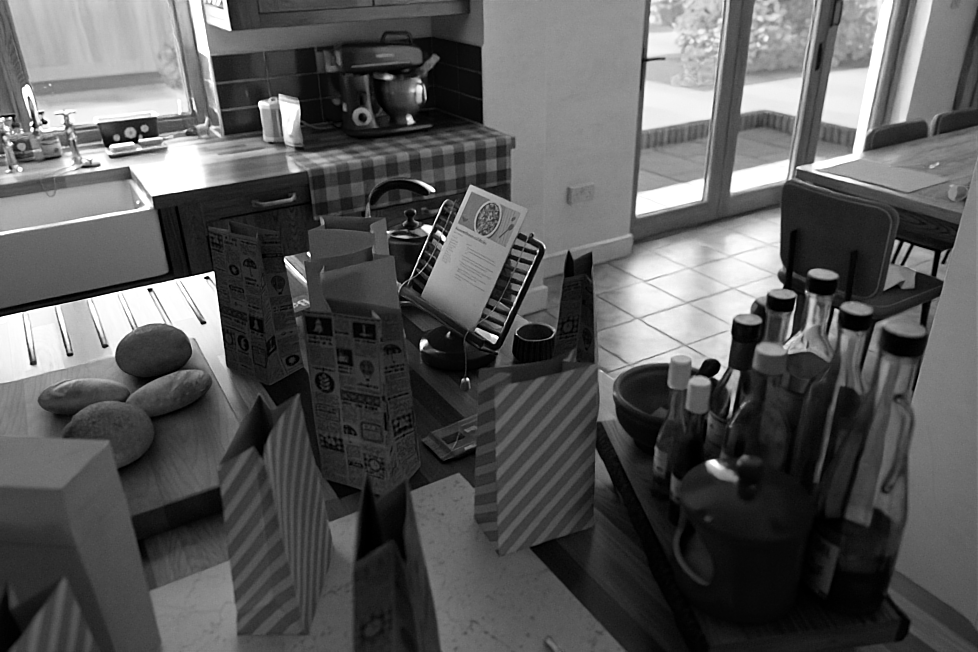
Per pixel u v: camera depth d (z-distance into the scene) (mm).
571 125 3807
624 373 1089
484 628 892
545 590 941
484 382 948
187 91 3155
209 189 2492
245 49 3016
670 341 3427
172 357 1307
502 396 912
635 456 1056
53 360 1478
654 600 927
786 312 923
